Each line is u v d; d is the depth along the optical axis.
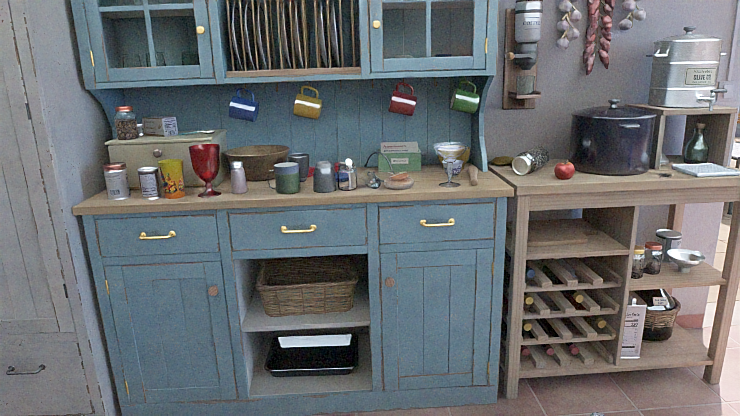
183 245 1.729
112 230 1.701
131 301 1.780
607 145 1.823
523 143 2.166
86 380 1.787
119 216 1.690
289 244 1.749
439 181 1.845
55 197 1.600
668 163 2.026
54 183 1.588
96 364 1.782
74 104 1.712
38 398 1.794
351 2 1.771
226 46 1.829
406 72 1.783
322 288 1.905
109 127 1.966
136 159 1.811
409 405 1.956
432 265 1.800
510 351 1.942
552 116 2.141
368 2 1.740
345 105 2.060
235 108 1.839
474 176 1.790
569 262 2.120
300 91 2.035
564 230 2.042
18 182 1.586
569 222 2.195
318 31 1.793
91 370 1.774
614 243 1.933
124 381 1.860
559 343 2.181
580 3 2.021
